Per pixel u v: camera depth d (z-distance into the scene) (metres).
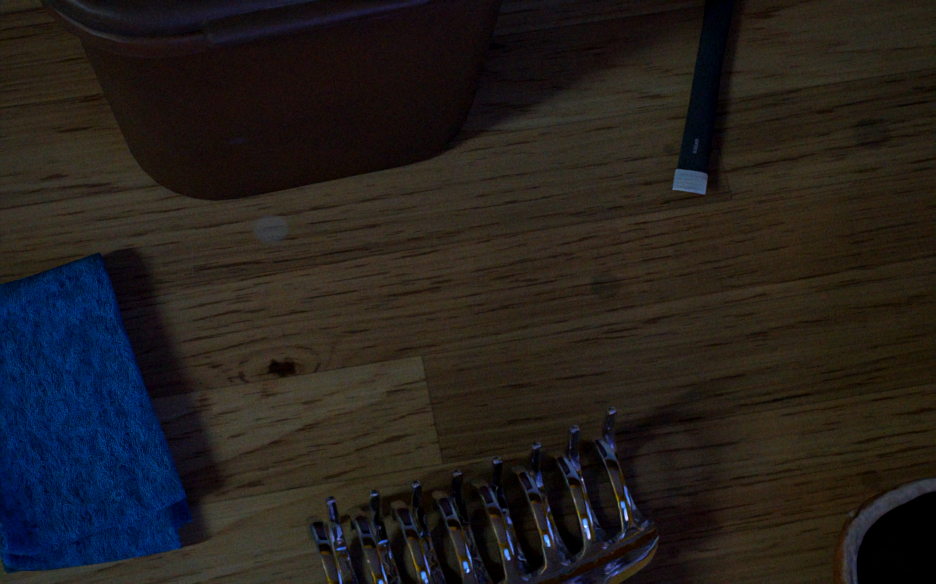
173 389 0.789
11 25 0.850
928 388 0.797
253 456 0.779
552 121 0.839
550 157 0.832
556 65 0.849
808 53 0.854
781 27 0.859
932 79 0.851
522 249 0.816
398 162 0.821
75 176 0.824
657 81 0.847
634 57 0.851
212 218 0.818
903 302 0.811
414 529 0.730
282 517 0.770
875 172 0.833
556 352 0.799
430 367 0.795
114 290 0.804
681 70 0.850
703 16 0.860
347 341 0.798
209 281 0.807
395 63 0.742
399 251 0.814
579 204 0.824
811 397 0.794
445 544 0.767
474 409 0.789
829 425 0.789
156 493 0.760
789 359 0.800
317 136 0.782
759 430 0.788
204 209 0.819
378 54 0.733
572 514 0.773
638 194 0.827
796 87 0.848
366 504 0.772
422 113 0.786
